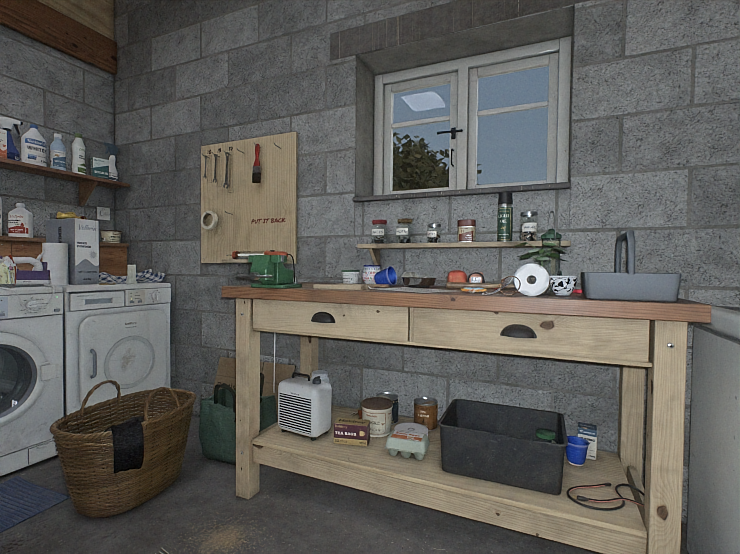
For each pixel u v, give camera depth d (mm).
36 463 1921
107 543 1375
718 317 1114
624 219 1576
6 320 1771
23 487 1706
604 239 1606
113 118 2809
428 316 1323
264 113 2280
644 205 1548
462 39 1891
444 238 1871
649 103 1535
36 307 1855
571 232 1654
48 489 1694
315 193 2154
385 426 1685
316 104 2139
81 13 2599
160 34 2613
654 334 1064
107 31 2753
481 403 1624
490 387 1798
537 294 1216
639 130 1549
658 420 1060
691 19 1477
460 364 1851
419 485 1360
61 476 1806
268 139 2247
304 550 1351
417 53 2018
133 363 2281
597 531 1144
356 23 2036
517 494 1265
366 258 2037
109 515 1508
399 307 1364
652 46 1527
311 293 1442
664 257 1525
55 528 1450
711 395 1149
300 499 1647
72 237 2177
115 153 2749
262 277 1437
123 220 2795
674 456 1047
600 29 1597
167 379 2523
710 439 1150
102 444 1444
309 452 1536
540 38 1876
